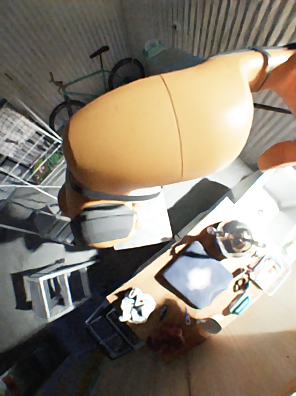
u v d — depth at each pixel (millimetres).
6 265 1883
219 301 638
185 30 898
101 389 610
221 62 95
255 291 615
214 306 636
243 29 597
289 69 116
